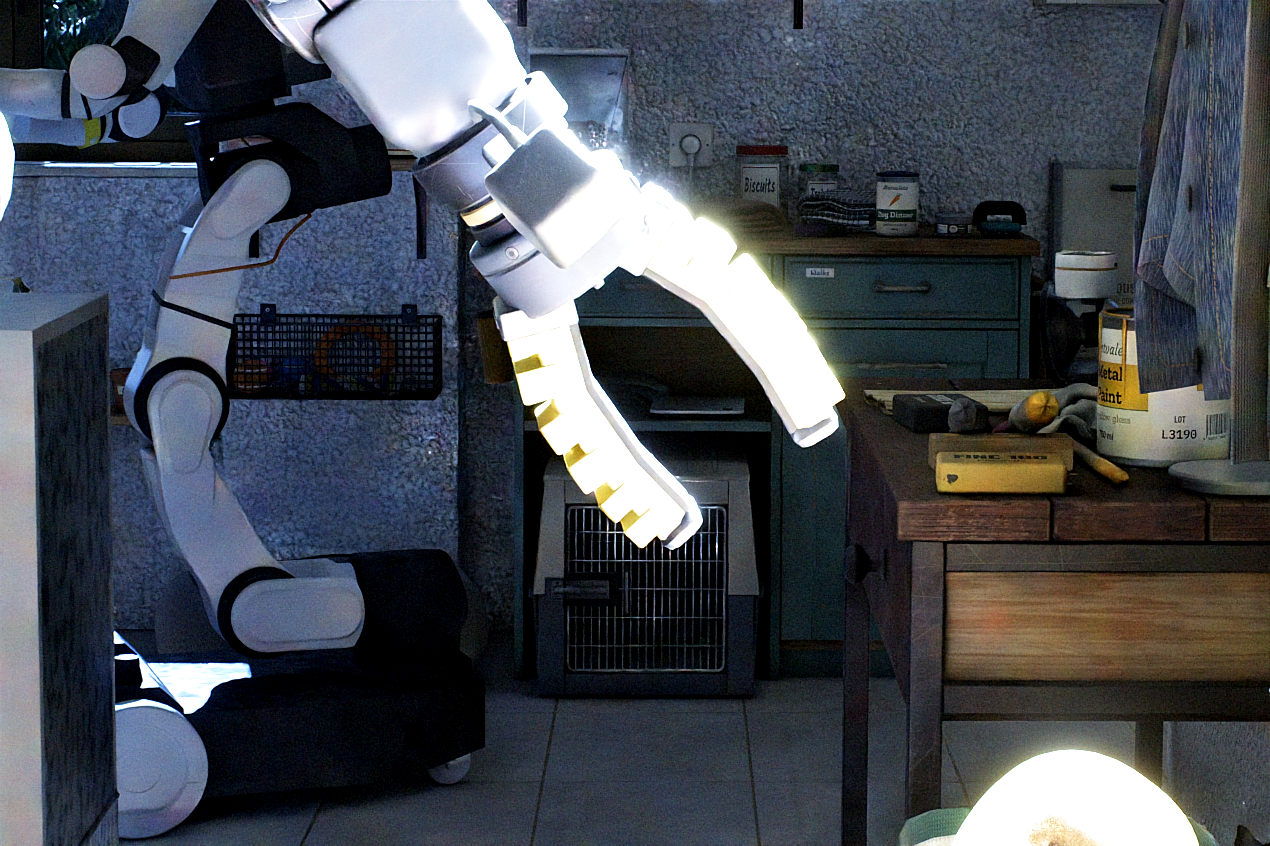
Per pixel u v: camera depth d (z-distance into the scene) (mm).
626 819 4476
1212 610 2256
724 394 5865
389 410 5648
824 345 5416
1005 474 2225
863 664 3052
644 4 5811
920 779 2230
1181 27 2035
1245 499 2225
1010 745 4982
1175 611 2255
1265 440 1810
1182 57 2029
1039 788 866
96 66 4214
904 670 2291
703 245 836
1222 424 2394
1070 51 5849
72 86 4231
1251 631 2259
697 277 839
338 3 800
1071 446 2365
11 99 4235
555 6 5805
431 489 5668
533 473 5809
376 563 4670
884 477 2334
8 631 3095
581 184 732
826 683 5462
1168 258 2000
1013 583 2248
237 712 4426
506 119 811
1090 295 2924
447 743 4605
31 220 5819
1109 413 2399
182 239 4587
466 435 5882
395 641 4657
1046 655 2255
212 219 4470
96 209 5820
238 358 5629
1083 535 2207
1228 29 1946
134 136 4691
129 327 5848
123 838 4342
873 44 5835
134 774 4337
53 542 3181
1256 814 2668
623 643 5601
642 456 850
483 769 4781
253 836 4360
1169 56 2049
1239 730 2750
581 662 5419
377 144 4586
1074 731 5089
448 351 5640
